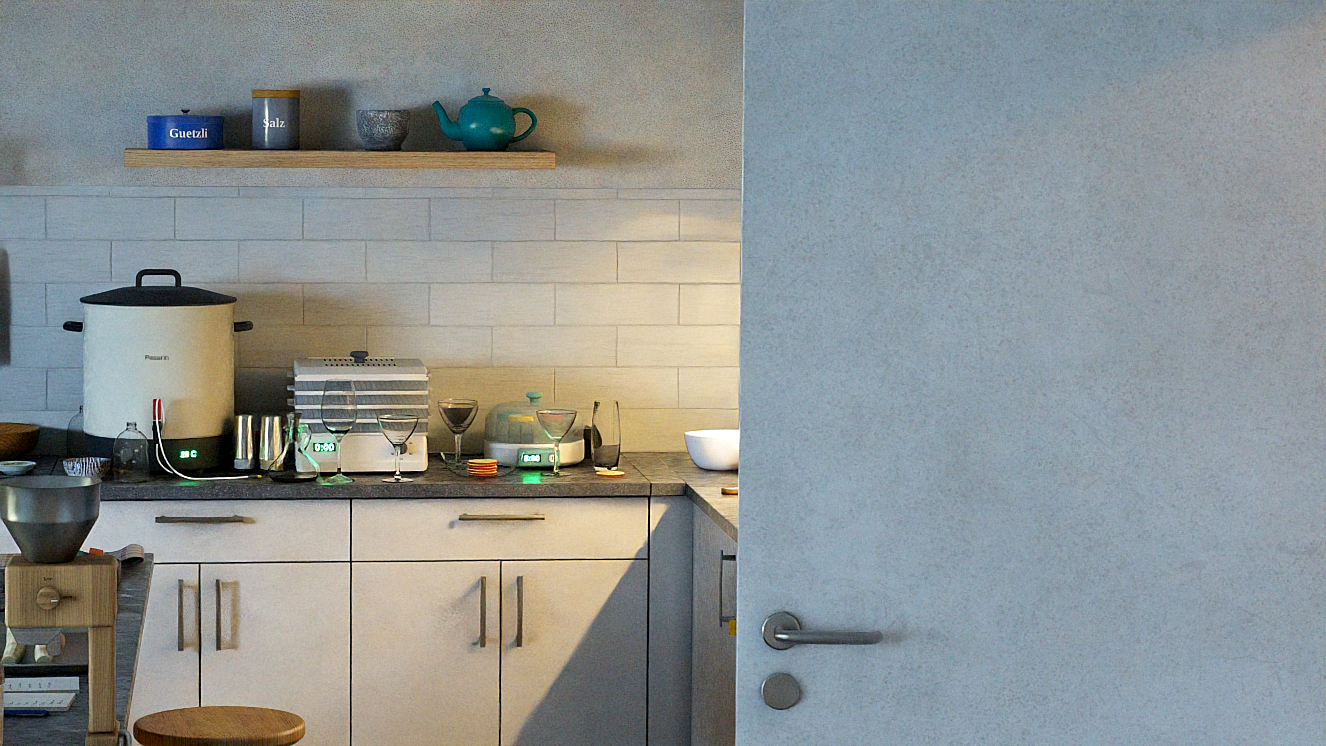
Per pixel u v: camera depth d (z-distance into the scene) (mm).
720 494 7302
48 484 4589
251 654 7444
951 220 4616
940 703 4675
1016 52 4591
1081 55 4587
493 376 8049
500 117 7831
